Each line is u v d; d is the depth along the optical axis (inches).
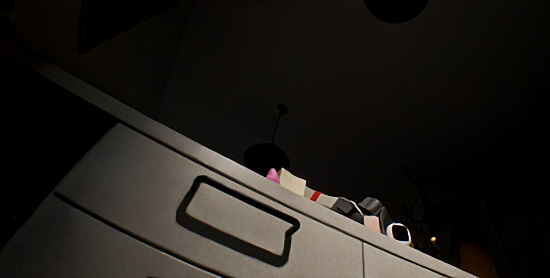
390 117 84.17
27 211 25.84
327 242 17.70
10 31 19.75
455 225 47.50
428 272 20.69
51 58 29.55
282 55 77.19
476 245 40.01
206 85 86.95
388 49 71.20
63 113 16.15
